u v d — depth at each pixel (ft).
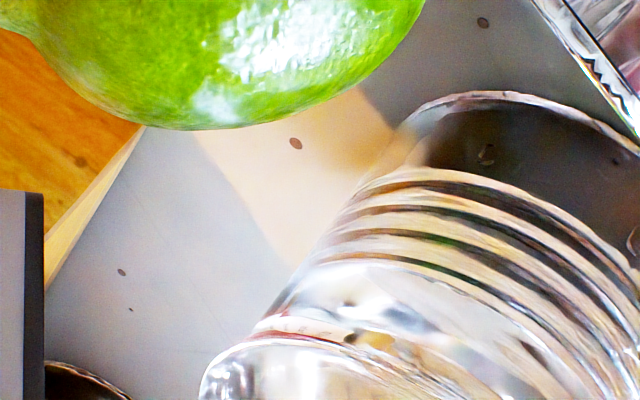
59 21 0.638
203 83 0.640
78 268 1.201
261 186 0.991
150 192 1.068
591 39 0.534
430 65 0.828
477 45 0.799
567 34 0.534
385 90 0.862
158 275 1.142
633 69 0.537
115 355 1.272
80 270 1.202
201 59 0.630
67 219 0.958
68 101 0.946
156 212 1.082
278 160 0.962
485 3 0.775
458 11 0.789
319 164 0.942
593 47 0.534
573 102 0.791
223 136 0.975
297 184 0.969
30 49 0.952
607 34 0.533
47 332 1.311
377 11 0.653
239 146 0.974
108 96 0.659
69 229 1.021
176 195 1.053
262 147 0.961
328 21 0.639
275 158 0.962
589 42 0.534
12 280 0.397
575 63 0.771
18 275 0.400
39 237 0.414
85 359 1.308
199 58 0.630
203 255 1.088
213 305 1.130
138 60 0.632
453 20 0.796
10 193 0.427
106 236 1.143
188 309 1.154
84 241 1.166
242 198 1.013
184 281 1.128
